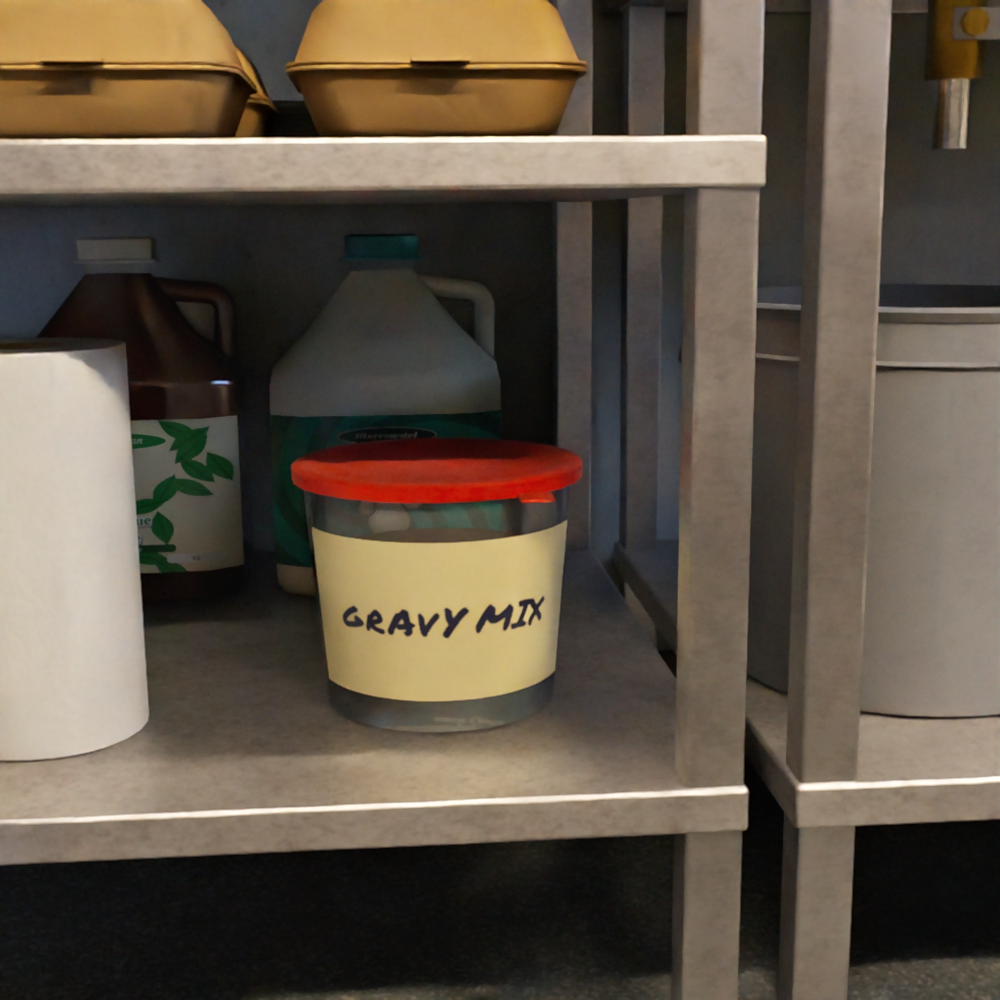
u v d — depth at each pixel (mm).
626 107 1222
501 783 760
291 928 1048
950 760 786
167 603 1125
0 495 767
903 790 757
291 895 1100
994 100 1304
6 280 1262
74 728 803
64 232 1258
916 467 802
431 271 1292
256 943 1027
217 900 1093
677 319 1320
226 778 771
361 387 1091
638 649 993
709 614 732
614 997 951
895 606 831
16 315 1269
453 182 673
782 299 1027
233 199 897
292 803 737
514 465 861
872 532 823
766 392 844
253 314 1287
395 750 809
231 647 1007
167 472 1092
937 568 819
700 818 750
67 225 1257
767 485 862
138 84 698
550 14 718
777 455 849
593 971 984
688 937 768
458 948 1017
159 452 1088
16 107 699
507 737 827
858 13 677
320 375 1089
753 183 685
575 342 1250
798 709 756
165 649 1004
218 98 715
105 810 731
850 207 695
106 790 756
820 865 766
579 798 743
